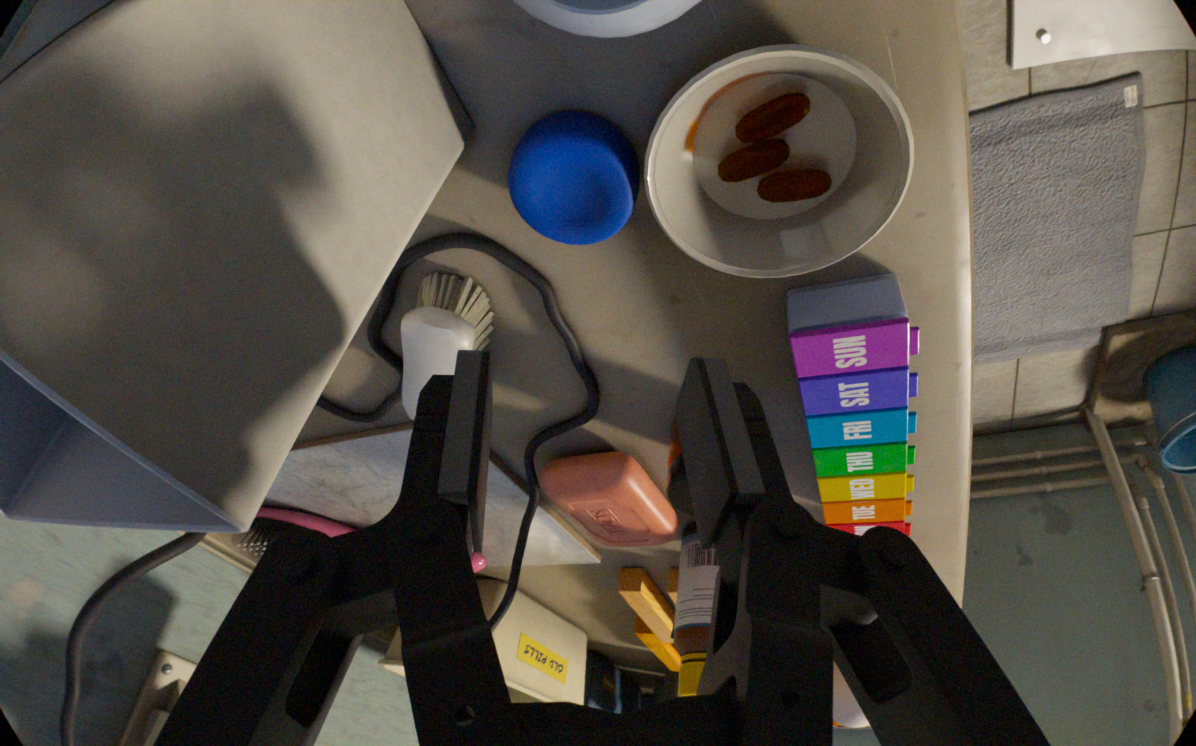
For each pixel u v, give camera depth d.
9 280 0.072
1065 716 1.131
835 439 0.260
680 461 0.287
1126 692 1.093
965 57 0.899
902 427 0.246
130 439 0.087
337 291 0.133
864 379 0.227
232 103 0.110
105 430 0.083
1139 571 1.231
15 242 0.073
